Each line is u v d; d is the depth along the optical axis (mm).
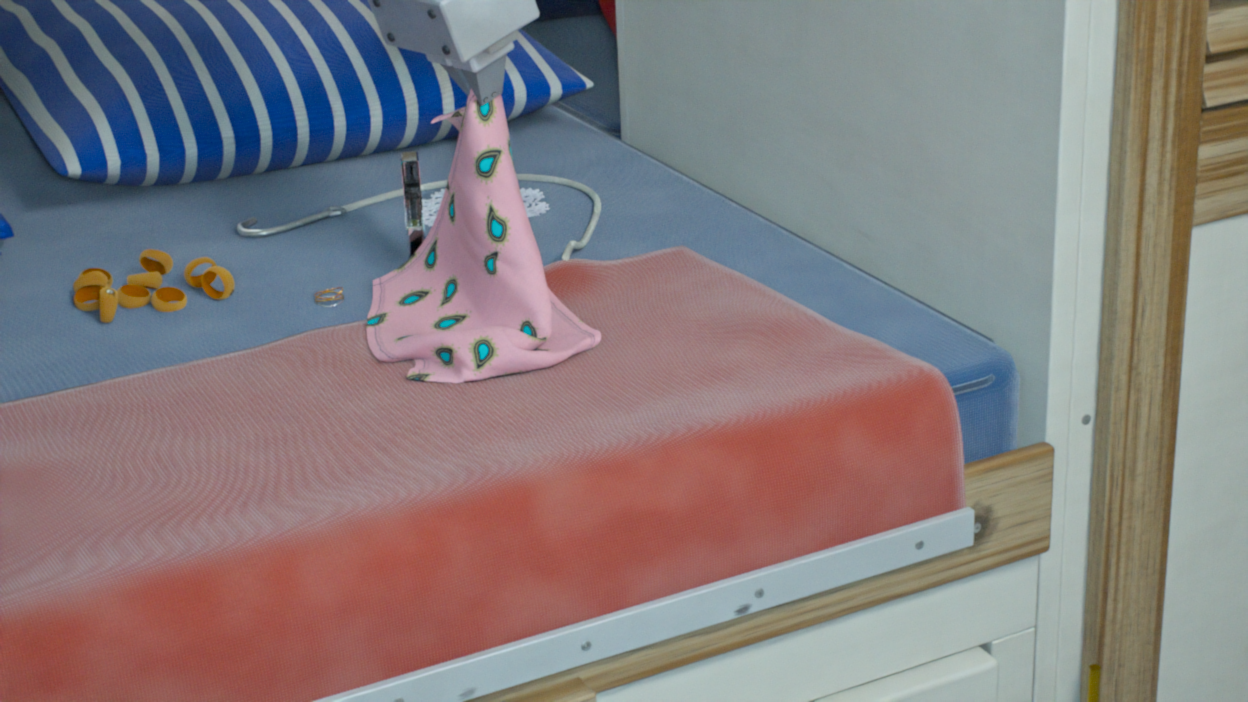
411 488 1079
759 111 1470
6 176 1642
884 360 1211
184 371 1247
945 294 1302
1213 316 1248
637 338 1266
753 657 1186
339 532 1038
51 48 1659
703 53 1528
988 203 1238
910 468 1175
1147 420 1245
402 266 1358
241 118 1541
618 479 1095
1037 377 1231
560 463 1096
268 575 1015
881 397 1168
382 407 1185
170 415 1187
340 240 1463
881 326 1270
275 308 1343
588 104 1768
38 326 1331
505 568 1071
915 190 1307
